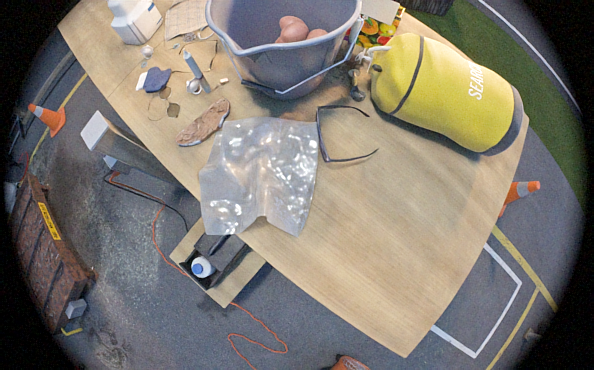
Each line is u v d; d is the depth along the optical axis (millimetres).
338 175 589
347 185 584
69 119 1662
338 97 632
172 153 604
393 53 460
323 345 1313
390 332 508
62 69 1822
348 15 431
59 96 1733
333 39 390
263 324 1339
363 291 532
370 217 568
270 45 351
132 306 1347
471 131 479
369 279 538
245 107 628
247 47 592
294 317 1355
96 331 1280
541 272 1342
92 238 1443
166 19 714
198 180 588
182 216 1428
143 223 1472
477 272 1383
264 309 1366
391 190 581
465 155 599
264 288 1394
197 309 1360
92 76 675
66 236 1439
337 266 546
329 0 473
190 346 1301
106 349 1249
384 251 551
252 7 507
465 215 565
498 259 1394
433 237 556
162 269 1411
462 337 1281
